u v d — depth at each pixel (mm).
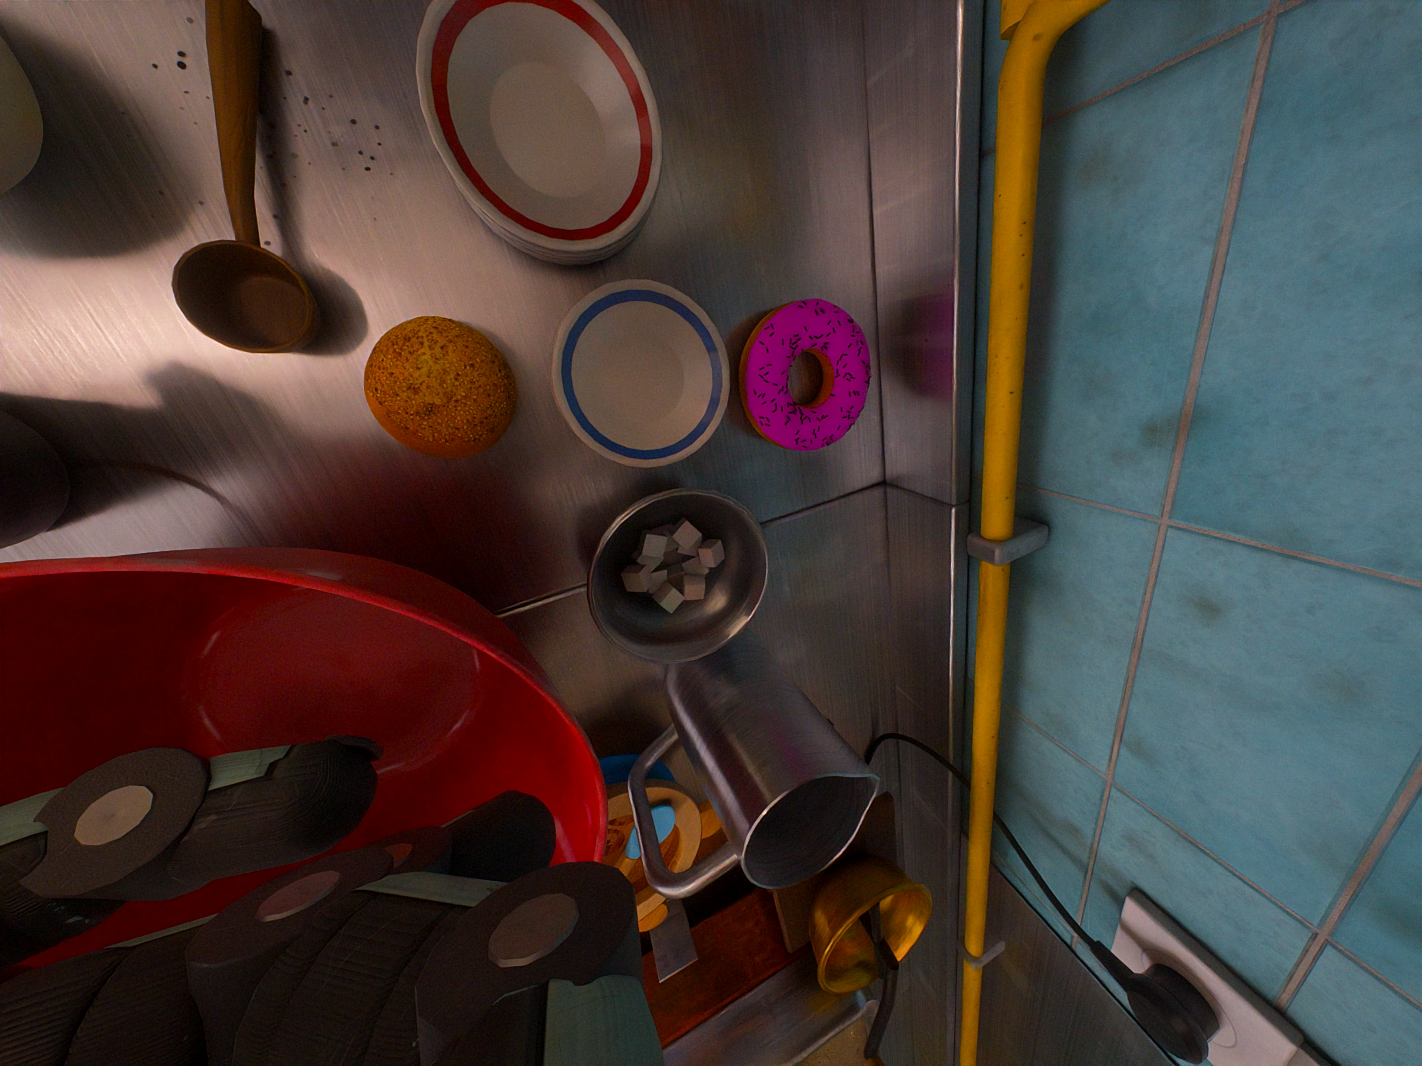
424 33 190
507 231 226
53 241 198
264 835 91
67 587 176
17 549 222
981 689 346
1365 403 169
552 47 215
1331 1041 242
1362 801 203
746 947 449
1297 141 165
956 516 352
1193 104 186
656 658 316
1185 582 240
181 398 228
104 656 222
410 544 286
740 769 274
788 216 313
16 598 165
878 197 323
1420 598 172
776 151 297
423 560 291
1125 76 202
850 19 290
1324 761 211
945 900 558
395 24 217
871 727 519
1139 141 204
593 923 52
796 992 406
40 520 208
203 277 208
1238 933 269
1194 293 203
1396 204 151
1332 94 156
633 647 312
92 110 192
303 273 231
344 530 270
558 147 230
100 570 126
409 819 307
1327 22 153
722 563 359
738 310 319
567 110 227
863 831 391
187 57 197
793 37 281
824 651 454
